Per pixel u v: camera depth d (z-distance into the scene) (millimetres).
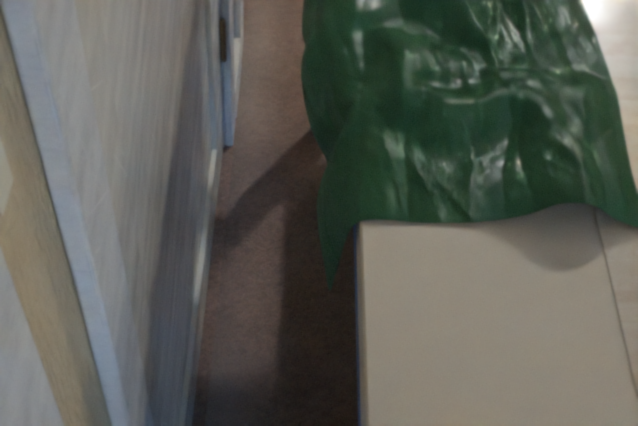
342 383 1346
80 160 454
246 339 1382
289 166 1598
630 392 522
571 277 568
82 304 527
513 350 534
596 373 528
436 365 525
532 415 509
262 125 1654
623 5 734
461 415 507
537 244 583
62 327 493
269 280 1450
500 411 510
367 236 579
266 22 1827
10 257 394
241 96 1696
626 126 651
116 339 576
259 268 1463
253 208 1537
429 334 538
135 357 654
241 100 1690
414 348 531
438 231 585
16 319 358
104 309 535
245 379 1341
